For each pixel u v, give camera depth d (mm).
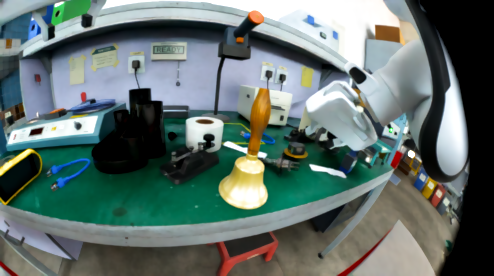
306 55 676
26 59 251
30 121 311
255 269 745
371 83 123
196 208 199
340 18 561
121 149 272
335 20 577
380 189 419
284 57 684
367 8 426
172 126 499
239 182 205
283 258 797
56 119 327
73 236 159
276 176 279
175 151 269
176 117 601
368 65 731
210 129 317
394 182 1547
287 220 224
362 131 196
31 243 172
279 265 755
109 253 727
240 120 638
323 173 297
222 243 700
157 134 285
